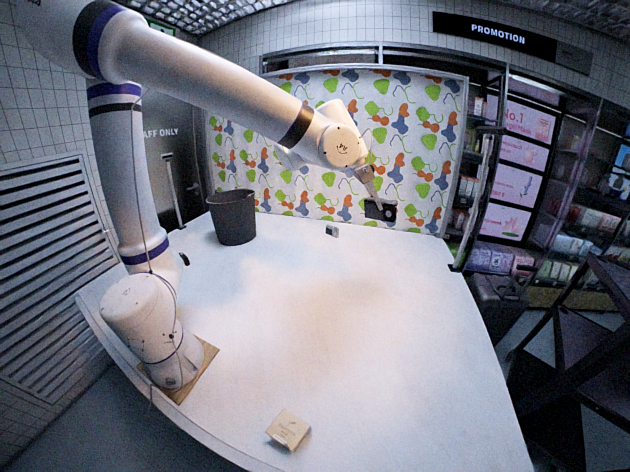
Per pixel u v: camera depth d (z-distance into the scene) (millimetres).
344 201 1311
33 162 366
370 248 1058
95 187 739
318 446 271
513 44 557
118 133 251
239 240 1045
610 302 832
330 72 946
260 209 1530
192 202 1664
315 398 382
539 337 1008
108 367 769
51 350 437
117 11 95
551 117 838
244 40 1044
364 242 1118
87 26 81
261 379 420
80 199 654
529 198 1216
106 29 97
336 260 952
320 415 341
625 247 730
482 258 1368
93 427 418
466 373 389
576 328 463
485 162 608
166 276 423
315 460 242
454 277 804
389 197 1204
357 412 345
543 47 477
